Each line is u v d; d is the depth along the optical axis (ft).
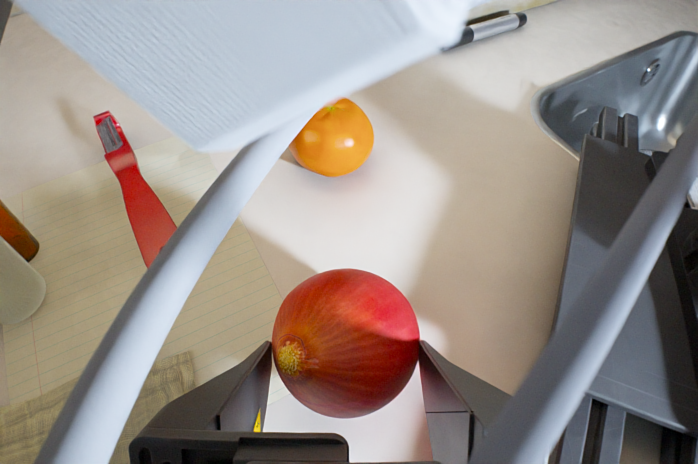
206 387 0.458
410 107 1.210
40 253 0.897
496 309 0.823
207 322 0.804
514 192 1.011
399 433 0.685
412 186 1.022
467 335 0.790
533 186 1.024
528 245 0.917
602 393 0.604
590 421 0.614
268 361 0.599
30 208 0.976
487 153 1.094
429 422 0.548
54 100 1.246
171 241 0.165
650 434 0.670
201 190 1.010
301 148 0.937
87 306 0.820
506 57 1.385
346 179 1.035
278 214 0.967
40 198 0.996
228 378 0.483
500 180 1.035
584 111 1.488
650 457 0.646
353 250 0.907
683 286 0.695
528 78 1.311
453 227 0.946
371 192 1.010
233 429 0.437
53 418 0.672
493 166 1.065
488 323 0.805
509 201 0.994
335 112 0.930
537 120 1.174
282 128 0.232
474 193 1.009
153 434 0.356
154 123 1.166
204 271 0.873
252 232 0.936
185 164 1.064
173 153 1.089
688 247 0.706
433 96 1.243
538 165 1.069
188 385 0.726
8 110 1.224
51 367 0.741
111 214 0.965
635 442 0.663
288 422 0.696
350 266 0.882
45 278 0.858
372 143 0.984
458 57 1.377
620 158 0.919
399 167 1.061
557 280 0.863
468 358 0.763
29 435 0.652
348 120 0.920
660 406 0.588
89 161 1.075
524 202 0.992
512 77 1.312
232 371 0.504
